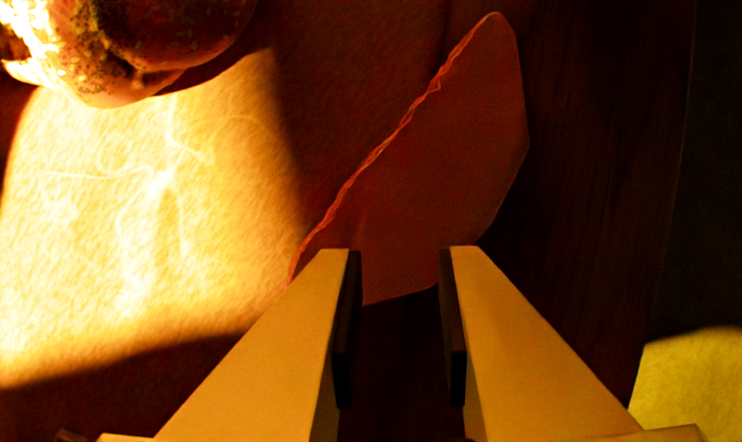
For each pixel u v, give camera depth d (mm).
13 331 158
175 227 168
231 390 68
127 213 165
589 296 196
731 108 1158
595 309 196
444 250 109
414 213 165
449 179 167
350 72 176
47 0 131
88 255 163
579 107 192
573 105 192
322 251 109
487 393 66
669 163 201
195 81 167
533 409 63
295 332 81
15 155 157
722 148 1155
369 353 181
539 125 190
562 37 190
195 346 170
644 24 197
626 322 199
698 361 1161
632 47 196
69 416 162
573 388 66
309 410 64
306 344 78
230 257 171
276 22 171
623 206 197
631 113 197
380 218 163
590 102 193
